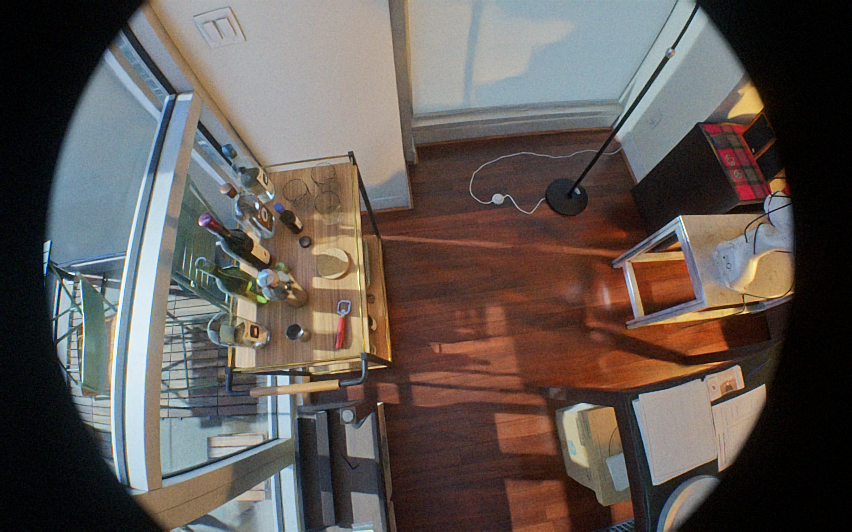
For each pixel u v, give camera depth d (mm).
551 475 1461
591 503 1405
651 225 1835
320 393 1617
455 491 1450
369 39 972
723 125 1377
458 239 1898
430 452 1514
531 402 1583
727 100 1277
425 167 2077
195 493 725
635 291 1628
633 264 1824
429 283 1808
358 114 1264
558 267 1827
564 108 2034
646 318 1515
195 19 797
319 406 1235
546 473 1465
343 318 935
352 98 1186
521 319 1730
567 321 1720
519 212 1953
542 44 1602
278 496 1295
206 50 902
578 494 1424
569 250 1862
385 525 1084
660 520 730
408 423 1562
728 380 868
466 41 1553
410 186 2022
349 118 1277
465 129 2051
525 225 1922
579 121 2088
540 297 1769
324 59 1015
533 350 1672
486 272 1825
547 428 1538
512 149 2116
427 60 1634
